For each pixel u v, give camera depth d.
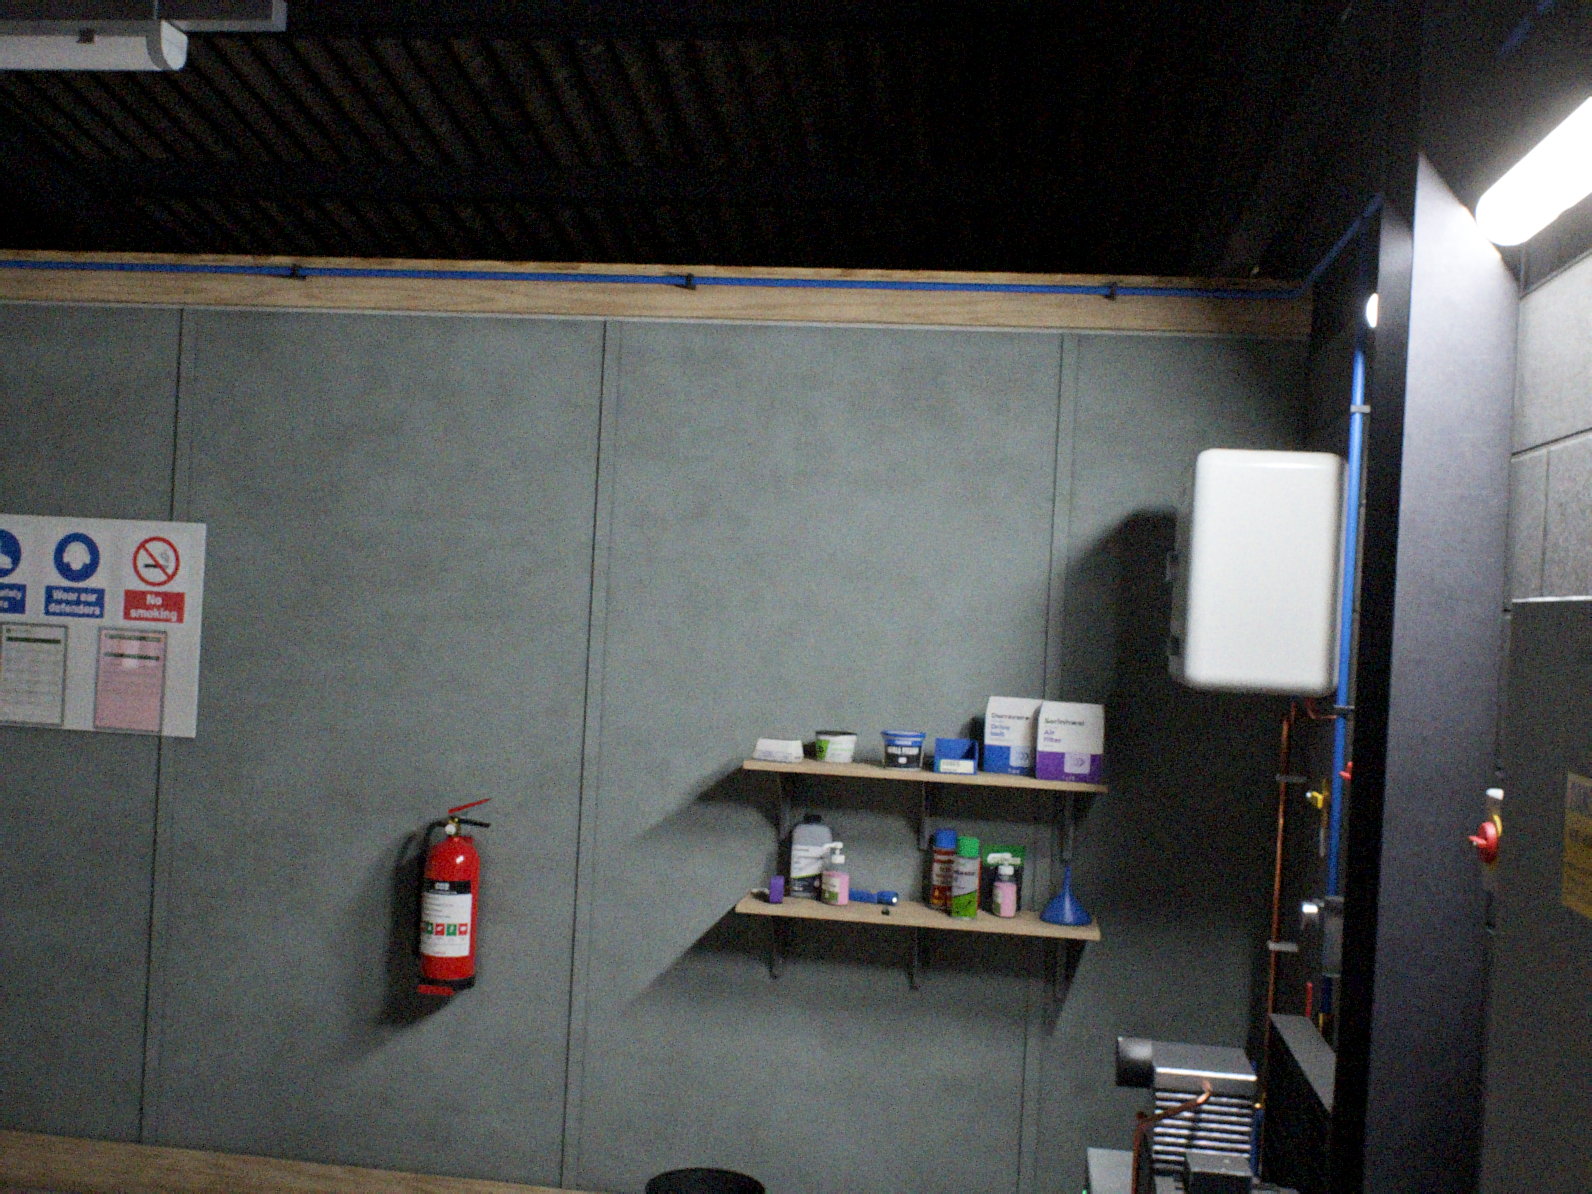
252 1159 4.483
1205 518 3.442
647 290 4.335
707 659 4.329
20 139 6.174
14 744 4.605
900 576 4.259
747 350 4.317
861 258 7.160
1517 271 2.312
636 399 4.358
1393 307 2.565
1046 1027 4.202
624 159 6.416
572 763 4.379
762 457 4.310
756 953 4.308
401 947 4.444
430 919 4.262
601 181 6.413
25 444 4.604
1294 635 3.413
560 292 4.368
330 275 4.410
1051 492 4.205
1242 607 3.428
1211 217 5.643
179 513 4.532
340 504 4.473
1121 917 4.177
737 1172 4.252
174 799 4.537
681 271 4.322
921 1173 4.246
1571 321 2.099
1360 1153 2.506
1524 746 1.747
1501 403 2.314
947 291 4.224
